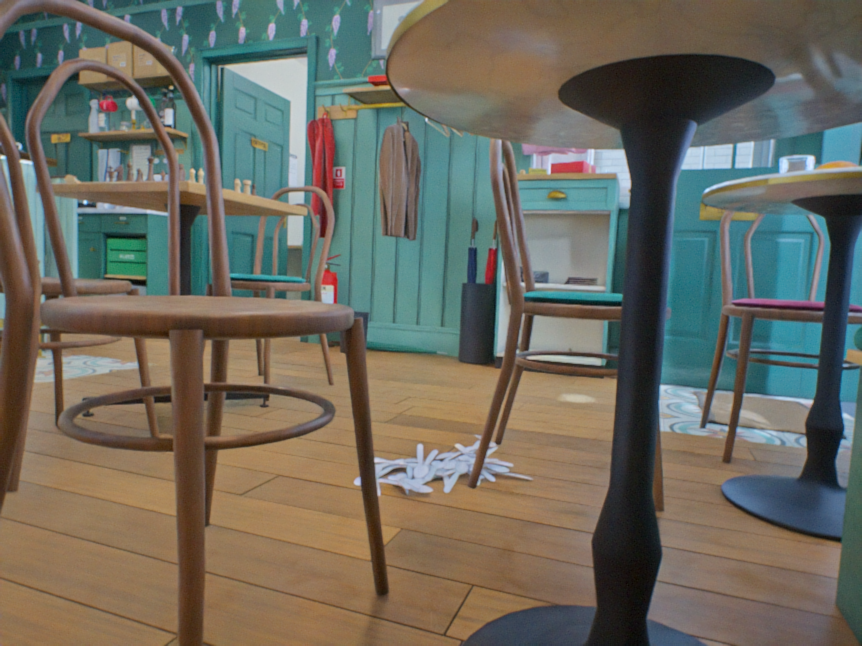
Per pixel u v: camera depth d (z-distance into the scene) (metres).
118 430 1.777
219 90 4.745
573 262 3.435
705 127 0.775
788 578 1.038
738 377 1.708
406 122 3.600
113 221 4.275
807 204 1.326
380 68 3.874
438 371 3.157
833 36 0.485
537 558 1.072
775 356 2.829
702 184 2.905
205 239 4.504
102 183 1.714
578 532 1.193
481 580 0.985
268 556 1.035
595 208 3.046
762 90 0.606
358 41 3.917
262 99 4.945
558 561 1.064
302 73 5.815
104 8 4.665
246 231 4.870
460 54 0.560
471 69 0.598
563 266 3.457
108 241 4.339
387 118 3.880
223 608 0.871
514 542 1.135
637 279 0.640
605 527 0.668
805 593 0.989
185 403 0.612
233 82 4.598
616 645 0.663
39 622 0.818
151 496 1.281
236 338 0.661
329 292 3.919
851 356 0.909
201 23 4.349
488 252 3.571
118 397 0.892
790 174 1.143
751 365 2.871
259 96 4.905
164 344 3.766
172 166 1.001
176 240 0.991
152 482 1.364
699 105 0.591
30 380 1.313
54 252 0.820
